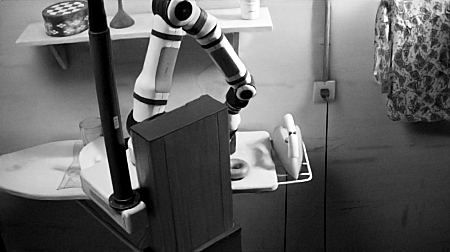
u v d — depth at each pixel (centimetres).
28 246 259.6
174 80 223.6
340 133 241.7
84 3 197.6
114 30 194.2
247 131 237.6
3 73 214.9
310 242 270.5
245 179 205.7
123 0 205.5
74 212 251.3
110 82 136.2
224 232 178.0
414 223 270.6
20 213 249.5
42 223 253.2
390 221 268.4
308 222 264.2
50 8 194.9
